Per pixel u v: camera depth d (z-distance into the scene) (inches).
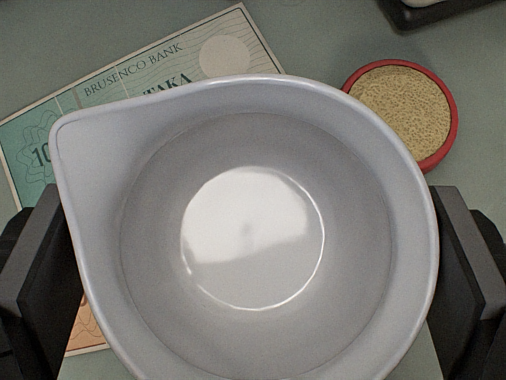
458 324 3.59
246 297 7.19
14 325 3.31
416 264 4.08
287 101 4.21
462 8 11.10
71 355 10.02
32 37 12.18
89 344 10.06
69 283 4.17
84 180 4.25
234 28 11.81
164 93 4.06
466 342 3.50
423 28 11.60
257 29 11.78
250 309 7.18
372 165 4.31
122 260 5.14
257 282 7.21
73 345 10.07
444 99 10.38
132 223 5.77
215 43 11.74
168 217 7.10
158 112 4.18
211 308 7.11
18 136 11.41
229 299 7.19
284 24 11.81
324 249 7.24
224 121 5.79
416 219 4.09
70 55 11.95
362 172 5.57
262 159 7.25
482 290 3.37
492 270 3.53
